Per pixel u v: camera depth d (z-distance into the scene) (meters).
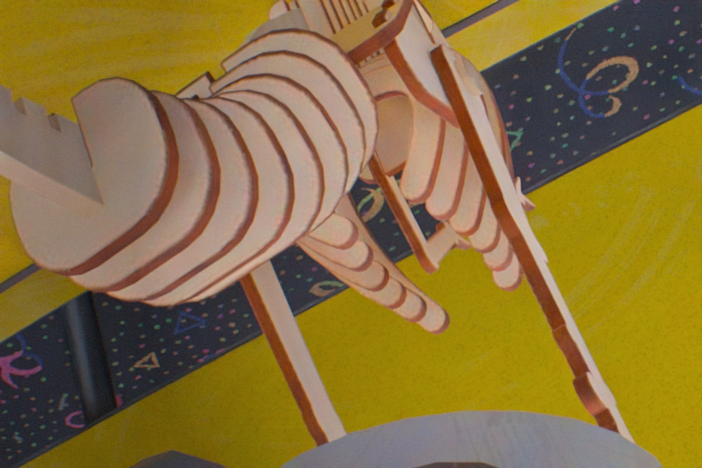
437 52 0.270
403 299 0.305
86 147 0.150
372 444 0.068
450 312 0.843
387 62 0.304
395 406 0.819
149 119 0.148
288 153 0.187
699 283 0.815
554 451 0.066
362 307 0.859
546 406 0.798
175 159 0.149
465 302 0.844
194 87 0.222
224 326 1.844
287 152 0.187
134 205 0.146
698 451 0.763
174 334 1.804
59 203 0.141
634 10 1.693
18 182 0.133
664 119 0.877
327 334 0.855
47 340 1.679
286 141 0.187
